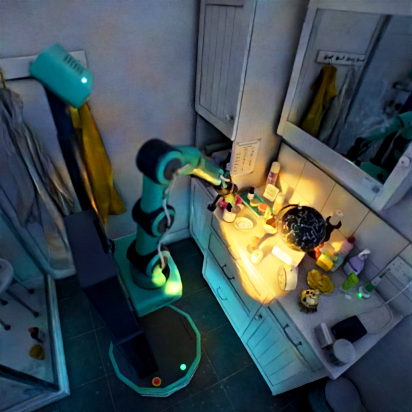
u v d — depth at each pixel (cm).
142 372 114.6
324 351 80.3
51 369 129.5
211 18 100.3
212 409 128.4
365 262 102.0
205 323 169.1
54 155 123.1
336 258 101.1
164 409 127.1
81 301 173.6
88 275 51.7
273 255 112.5
